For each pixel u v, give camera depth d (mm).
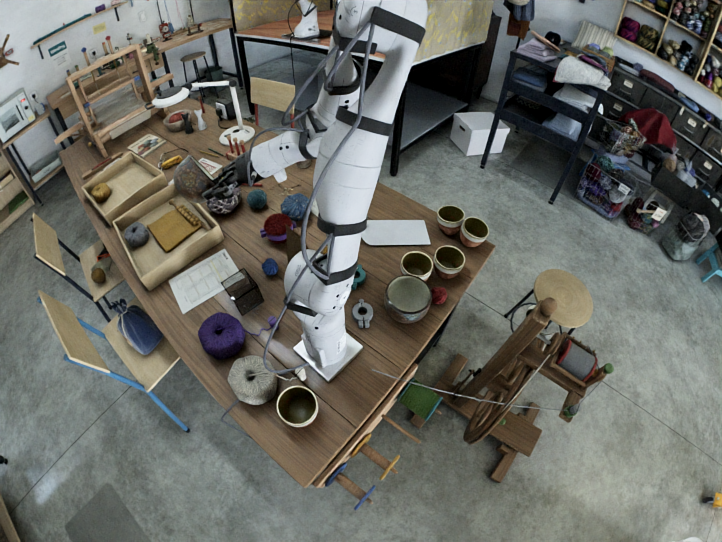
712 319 1697
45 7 1480
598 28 2110
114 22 2214
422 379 1513
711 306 1771
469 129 2495
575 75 1567
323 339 657
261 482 1197
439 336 1500
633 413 1352
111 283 1246
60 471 1046
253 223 1076
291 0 2587
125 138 1494
